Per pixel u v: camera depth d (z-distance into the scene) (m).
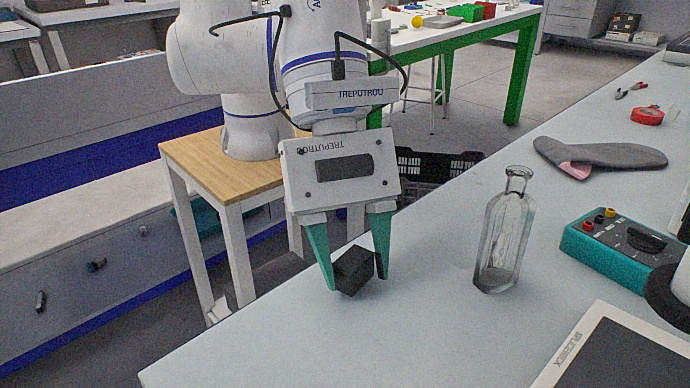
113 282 1.558
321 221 0.480
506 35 5.037
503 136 3.023
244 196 0.974
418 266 0.551
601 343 0.415
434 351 0.442
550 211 0.649
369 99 0.419
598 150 0.797
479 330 0.463
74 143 1.185
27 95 1.072
